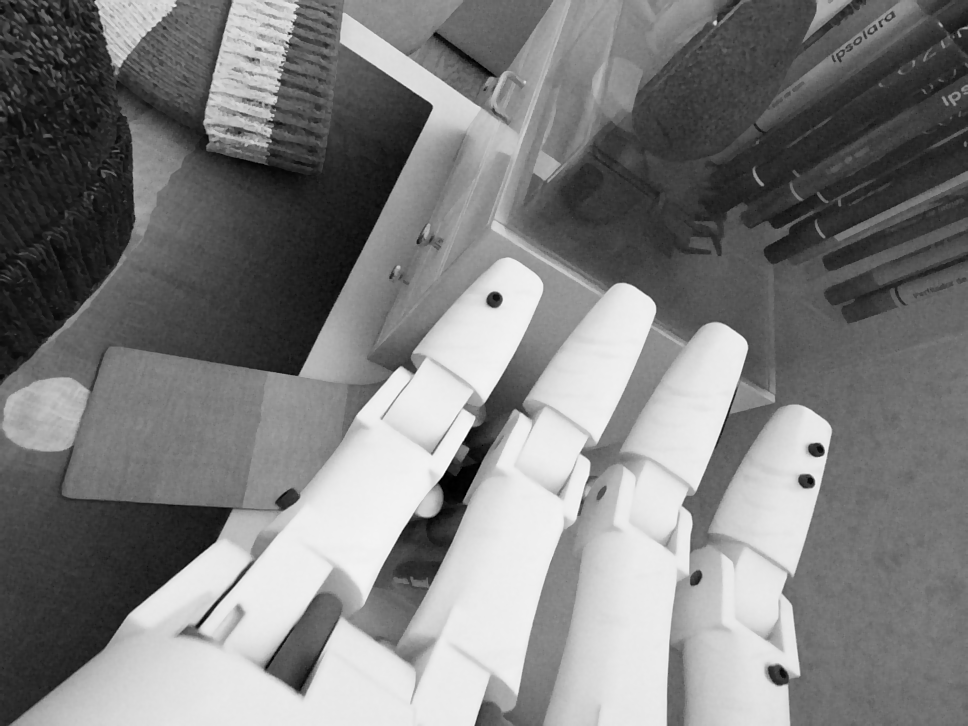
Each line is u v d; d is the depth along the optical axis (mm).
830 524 298
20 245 203
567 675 64
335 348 334
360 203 378
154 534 256
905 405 292
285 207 348
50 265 219
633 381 277
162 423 270
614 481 88
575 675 63
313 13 332
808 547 302
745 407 269
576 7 292
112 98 218
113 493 251
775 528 86
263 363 308
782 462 91
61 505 243
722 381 95
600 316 92
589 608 70
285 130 312
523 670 324
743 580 83
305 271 340
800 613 290
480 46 1278
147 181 310
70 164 206
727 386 95
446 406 77
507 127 278
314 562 53
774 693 71
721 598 78
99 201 230
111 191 241
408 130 424
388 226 385
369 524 59
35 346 251
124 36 292
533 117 240
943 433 270
